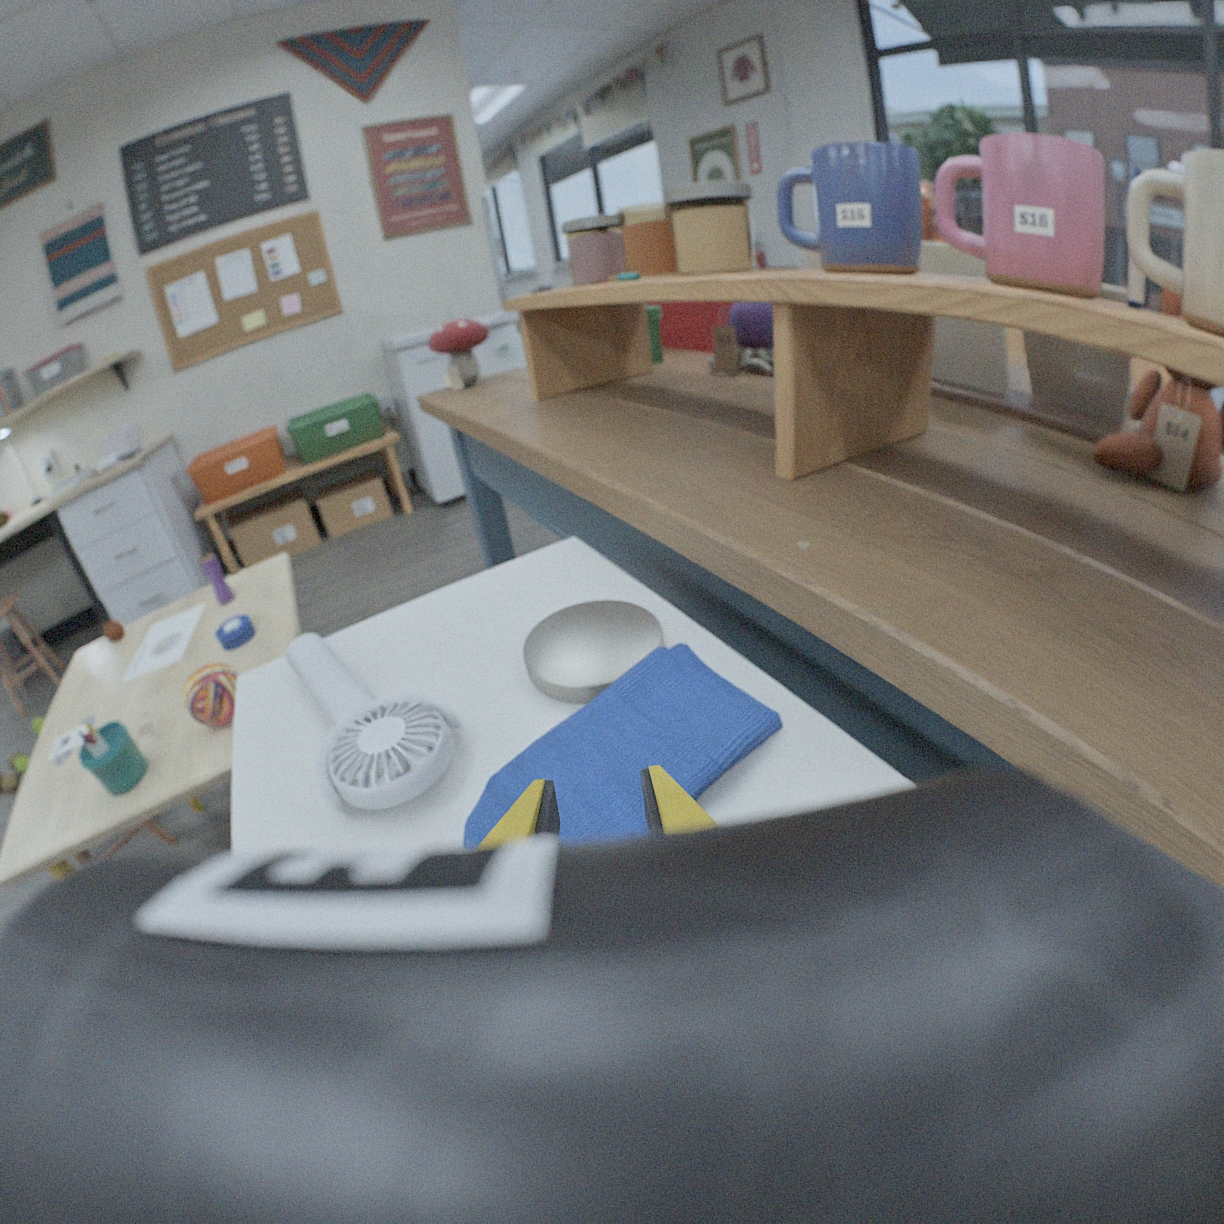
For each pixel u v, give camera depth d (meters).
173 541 1.939
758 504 0.367
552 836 0.109
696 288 0.374
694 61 2.668
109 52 1.036
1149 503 0.309
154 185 1.601
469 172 2.370
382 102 1.962
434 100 2.075
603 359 0.764
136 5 0.850
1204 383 0.265
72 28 0.741
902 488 0.363
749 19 2.149
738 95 2.584
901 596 0.259
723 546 0.335
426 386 2.317
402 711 0.278
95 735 0.541
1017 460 0.390
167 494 1.966
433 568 2.117
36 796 0.553
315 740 0.308
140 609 1.944
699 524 0.353
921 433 0.460
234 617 0.845
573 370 0.750
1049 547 0.276
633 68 3.031
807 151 2.470
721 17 2.276
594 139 3.911
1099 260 0.204
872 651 0.255
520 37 2.533
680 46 2.666
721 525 0.348
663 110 3.151
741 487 0.395
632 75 3.089
